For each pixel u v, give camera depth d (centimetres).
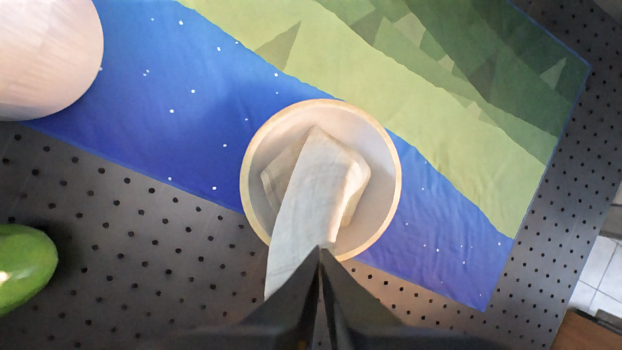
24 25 15.0
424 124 30.3
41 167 22.9
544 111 33.9
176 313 26.1
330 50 27.4
